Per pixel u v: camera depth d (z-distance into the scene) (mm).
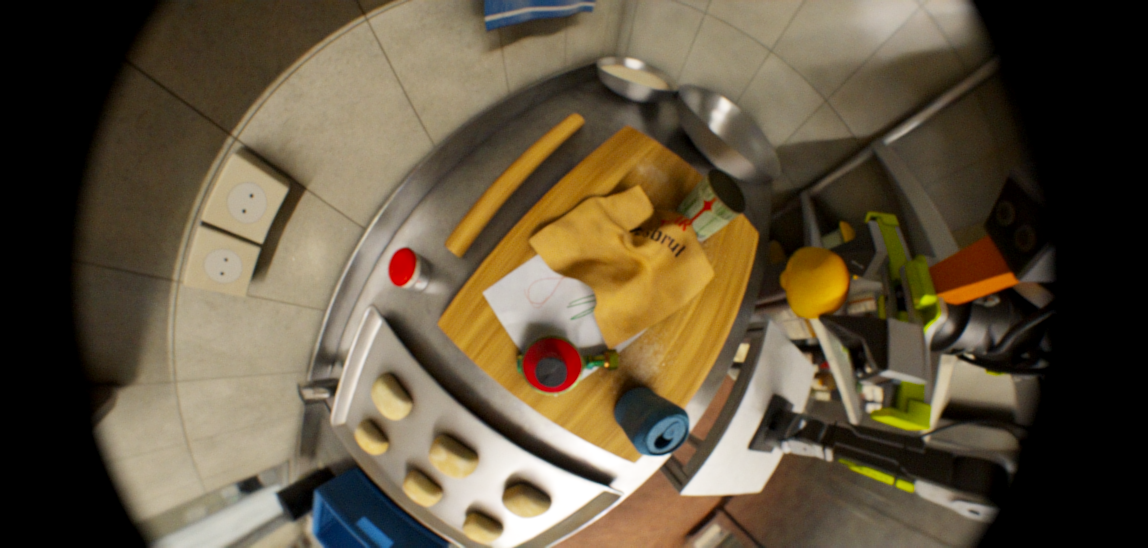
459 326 285
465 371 293
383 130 185
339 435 194
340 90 77
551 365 211
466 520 187
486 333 284
